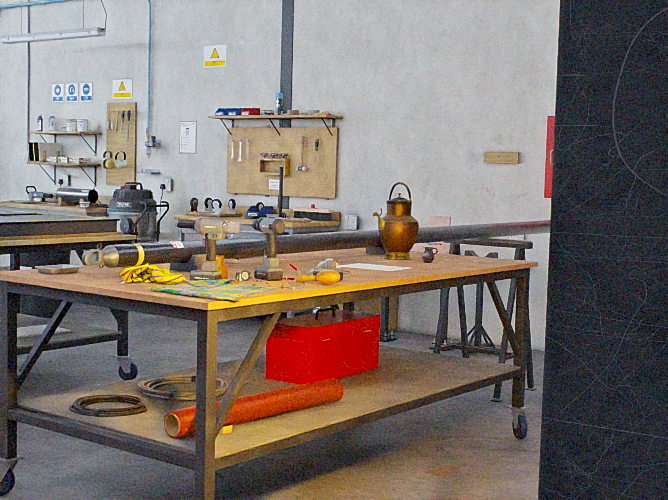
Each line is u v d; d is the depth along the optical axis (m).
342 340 4.972
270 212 9.614
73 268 4.272
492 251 8.329
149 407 4.281
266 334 3.786
